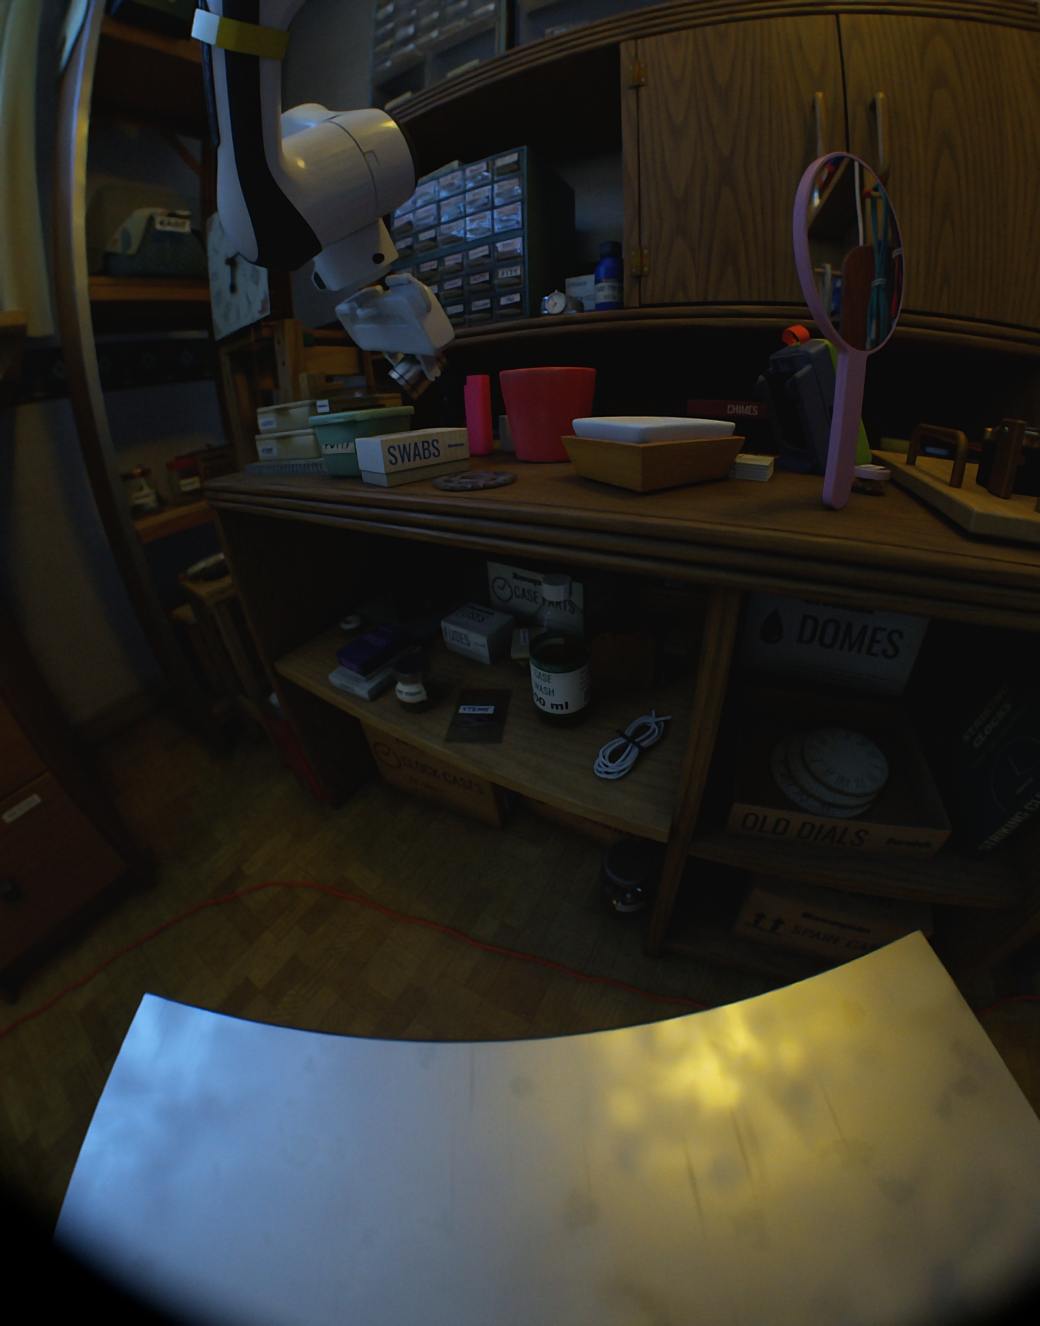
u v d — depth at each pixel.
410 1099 0.088
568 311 0.539
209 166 0.659
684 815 0.344
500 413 0.915
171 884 0.486
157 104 0.480
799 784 0.393
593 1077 0.101
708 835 0.362
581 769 0.421
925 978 0.114
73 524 0.679
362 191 0.257
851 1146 0.065
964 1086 0.070
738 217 0.405
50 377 0.570
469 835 0.691
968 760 0.338
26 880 0.270
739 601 0.255
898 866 0.299
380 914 0.532
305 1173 0.055
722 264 0.433
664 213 0.433
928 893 0.271
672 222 0.434
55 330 0.552
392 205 0.296
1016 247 0.291
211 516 0.743
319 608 0.662
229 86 0.132
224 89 0.135
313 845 0.630
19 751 0.303
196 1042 0.084
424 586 0.689
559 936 0.523
